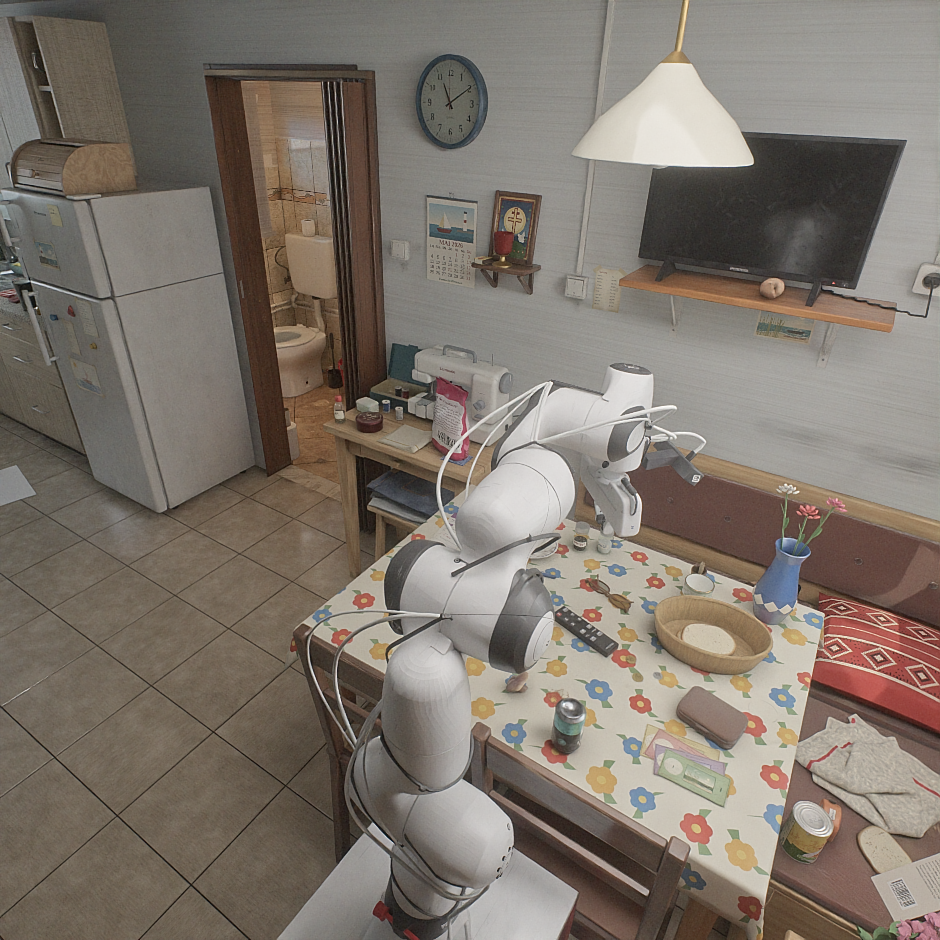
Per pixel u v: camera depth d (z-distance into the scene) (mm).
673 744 1212
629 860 1311
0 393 3665
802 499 1903
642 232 1740
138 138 2906
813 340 1735
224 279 2941
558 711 1153
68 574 2697
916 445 1706
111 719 2088
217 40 2420
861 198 1445
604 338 2069
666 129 863
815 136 1443
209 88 2492
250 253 2888
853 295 1640
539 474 773
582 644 1430
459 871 784
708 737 1222
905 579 1816
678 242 1700
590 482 1186
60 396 3235
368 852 1132
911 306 1583
